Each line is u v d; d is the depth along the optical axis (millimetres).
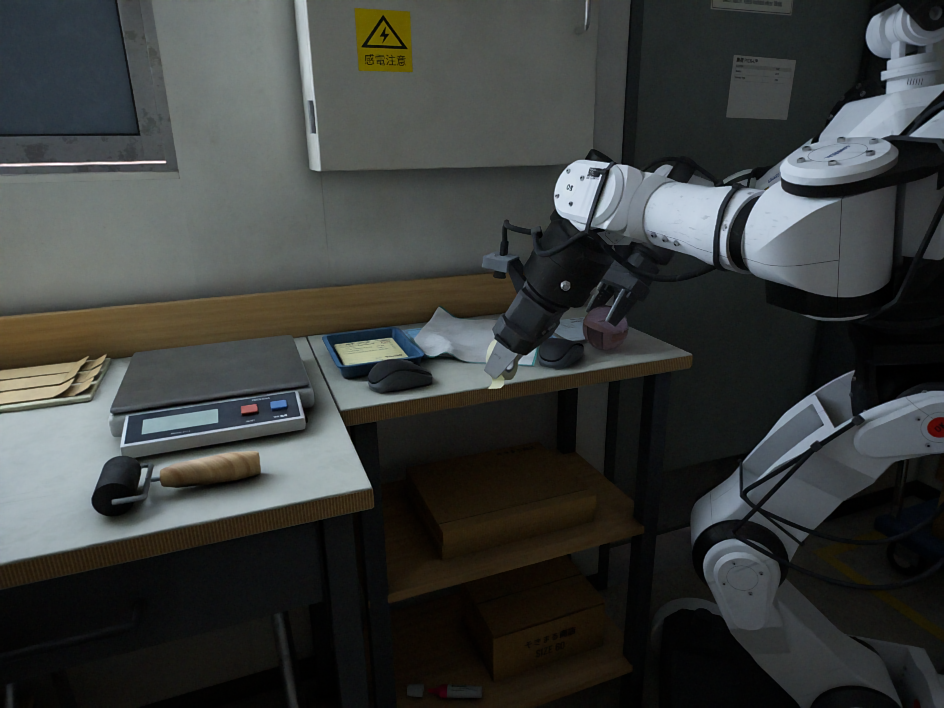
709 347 1811
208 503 638
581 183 657
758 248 499
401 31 999
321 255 1194
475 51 1051
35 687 1231
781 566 959
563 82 1124
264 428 770
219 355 950
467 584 1360
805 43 1628
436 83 1043
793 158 484
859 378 910
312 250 1185
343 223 1192
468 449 1446
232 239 1127
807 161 471
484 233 1305
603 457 1606
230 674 1385
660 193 597
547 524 1158
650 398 1110
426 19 1008
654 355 1064
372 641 1027
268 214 1138
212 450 750
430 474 1261
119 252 1067
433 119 1058
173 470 649
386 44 996
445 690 1217
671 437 1859
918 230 473
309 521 650
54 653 603
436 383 952
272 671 1421
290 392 831
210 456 672
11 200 990
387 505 1263
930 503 1841
